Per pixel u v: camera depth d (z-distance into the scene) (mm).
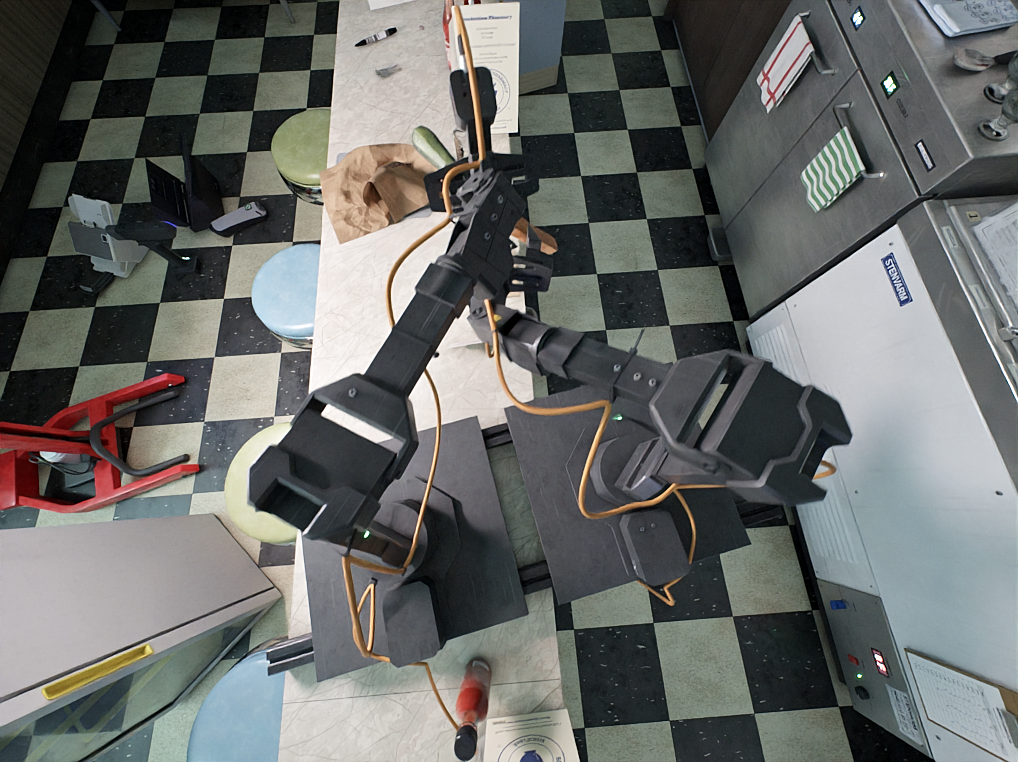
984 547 815
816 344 1202
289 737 620
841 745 1231
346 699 634
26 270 1751
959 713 871
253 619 1290
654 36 2185
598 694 1272
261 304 1222
